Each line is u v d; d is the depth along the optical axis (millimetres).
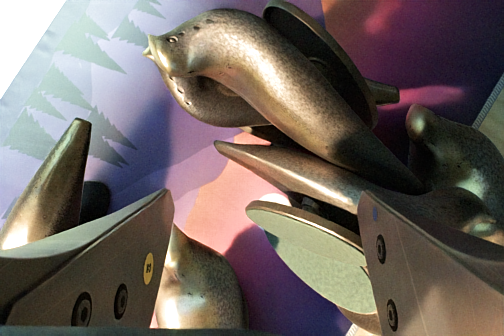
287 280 240
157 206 132
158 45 177
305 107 170
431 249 90
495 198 198
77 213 232
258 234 244
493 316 68
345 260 182
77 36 269
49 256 73
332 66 185
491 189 200
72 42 269
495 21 246
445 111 242
